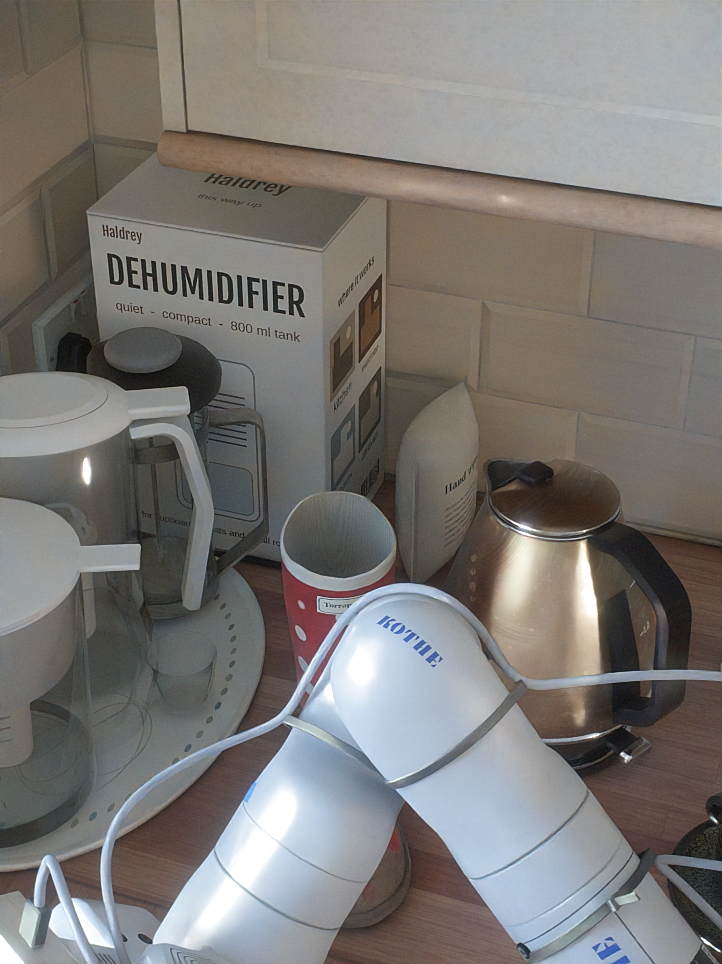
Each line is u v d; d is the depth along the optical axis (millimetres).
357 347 1469
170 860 1219
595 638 1205
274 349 1397
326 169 1112
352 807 721
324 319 1365
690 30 990
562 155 1058
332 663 716
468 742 698
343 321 1415
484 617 1216
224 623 1445
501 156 1073
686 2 982
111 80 1507
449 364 1549
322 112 1101
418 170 1096
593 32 1012
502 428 1568
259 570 1520
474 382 1552
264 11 1080
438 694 693
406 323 1541
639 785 1286
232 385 1434
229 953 715
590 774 1287
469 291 1499
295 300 1362
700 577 1512
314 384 1402
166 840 1236
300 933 720
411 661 691
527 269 1465
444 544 1485
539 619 1195
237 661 1401
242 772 1297
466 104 1062
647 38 1002
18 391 1247
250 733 760
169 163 1152
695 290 1420
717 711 1358
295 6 1071
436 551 1481
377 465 1610
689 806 1266
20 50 1389
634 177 1049
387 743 699
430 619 702
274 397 1425
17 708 1159
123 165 1554
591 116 1037
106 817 1247
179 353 1331
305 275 1345
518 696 707
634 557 1159
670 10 988
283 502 1487
